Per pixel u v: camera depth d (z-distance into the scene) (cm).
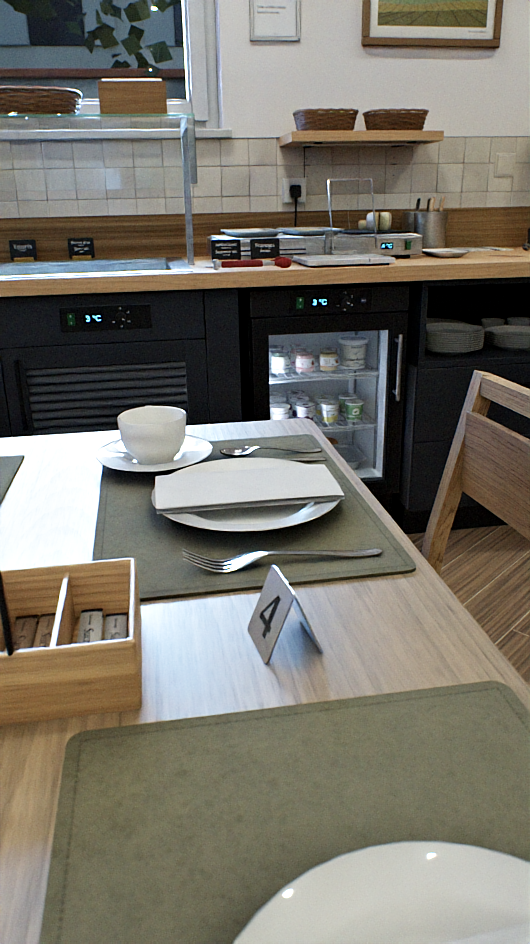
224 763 42.5
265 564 66.0
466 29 247.2
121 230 250.9
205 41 244.9
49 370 199.5
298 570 64.8
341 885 32.7
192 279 194.7
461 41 247.4
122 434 88.3
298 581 62.9
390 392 218.8
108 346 199.4
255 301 202.9
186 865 35.9
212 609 59.5
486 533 240.9
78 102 188.6
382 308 209.6
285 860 36.1
